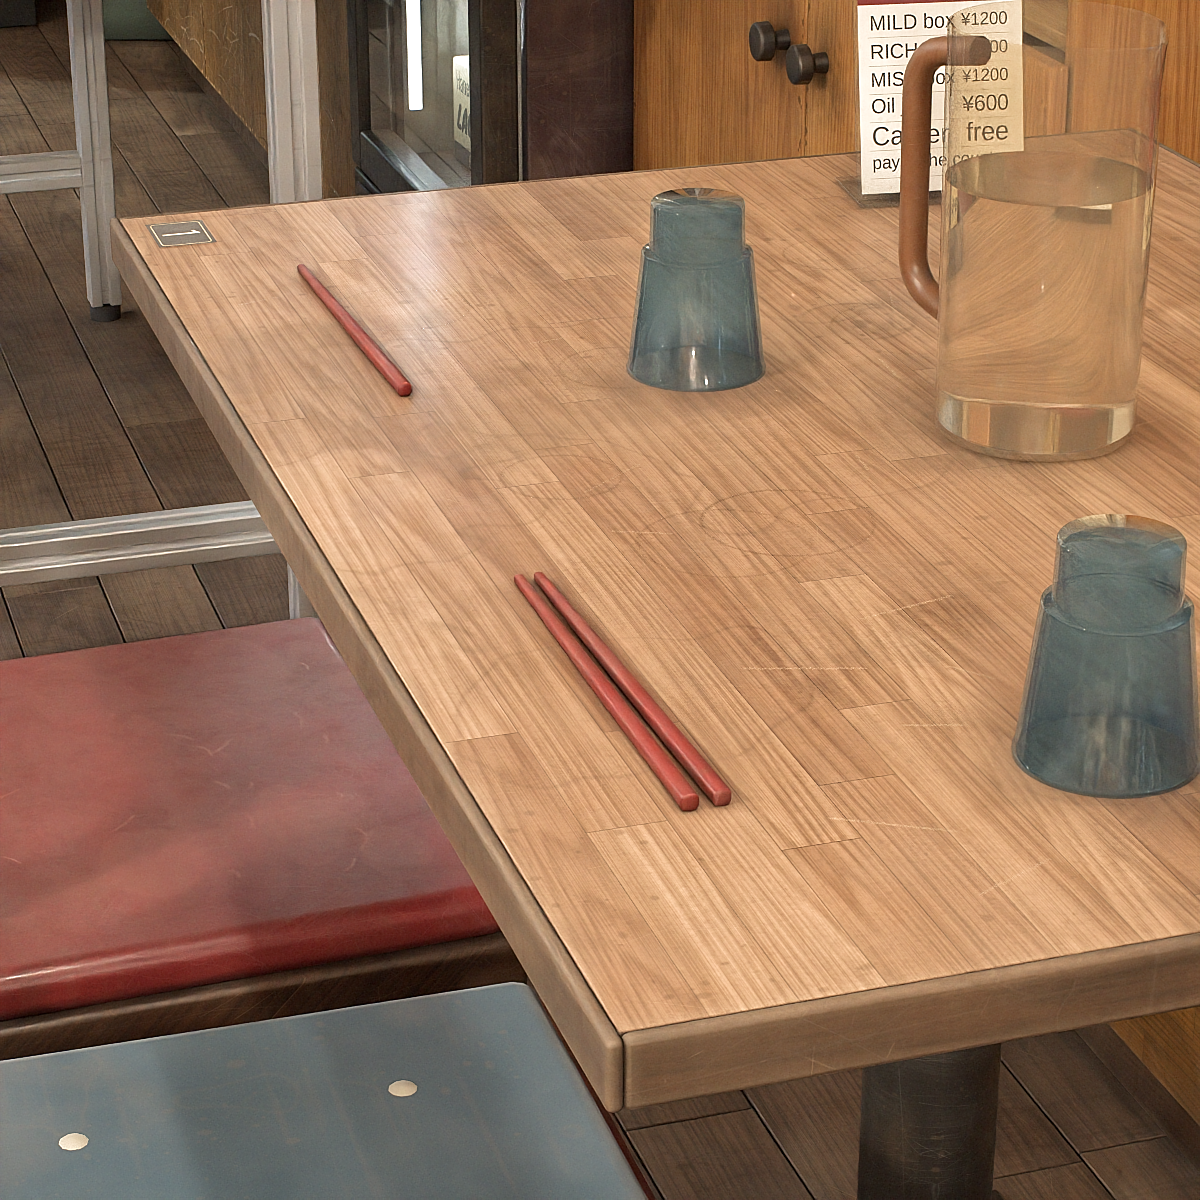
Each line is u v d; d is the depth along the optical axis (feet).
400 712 4.011
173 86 16.514
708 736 3.907
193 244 5.917
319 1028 4.659
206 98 16.265
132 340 12.534
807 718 3.955
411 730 3.960
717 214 6.094
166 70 16.853
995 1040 3.387
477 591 4.342
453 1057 4.581
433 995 4.756
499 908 3.615
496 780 3.794
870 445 4.882
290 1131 4.398
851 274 5.724
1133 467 4.789
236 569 10.296
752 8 8.881
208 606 10.009
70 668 6.092
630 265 5.779
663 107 9.778
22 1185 4.273
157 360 12.299
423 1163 4.322
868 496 4.677
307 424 4.980
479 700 4.008
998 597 4.317
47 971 5.017
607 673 4.085
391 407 5.053
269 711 5.906
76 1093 4.491
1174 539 4.514
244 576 10.240
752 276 5.713
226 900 5.215
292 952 5.147
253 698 5.960
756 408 5.044
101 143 12.459
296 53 8.350
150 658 6.135
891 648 4.157
